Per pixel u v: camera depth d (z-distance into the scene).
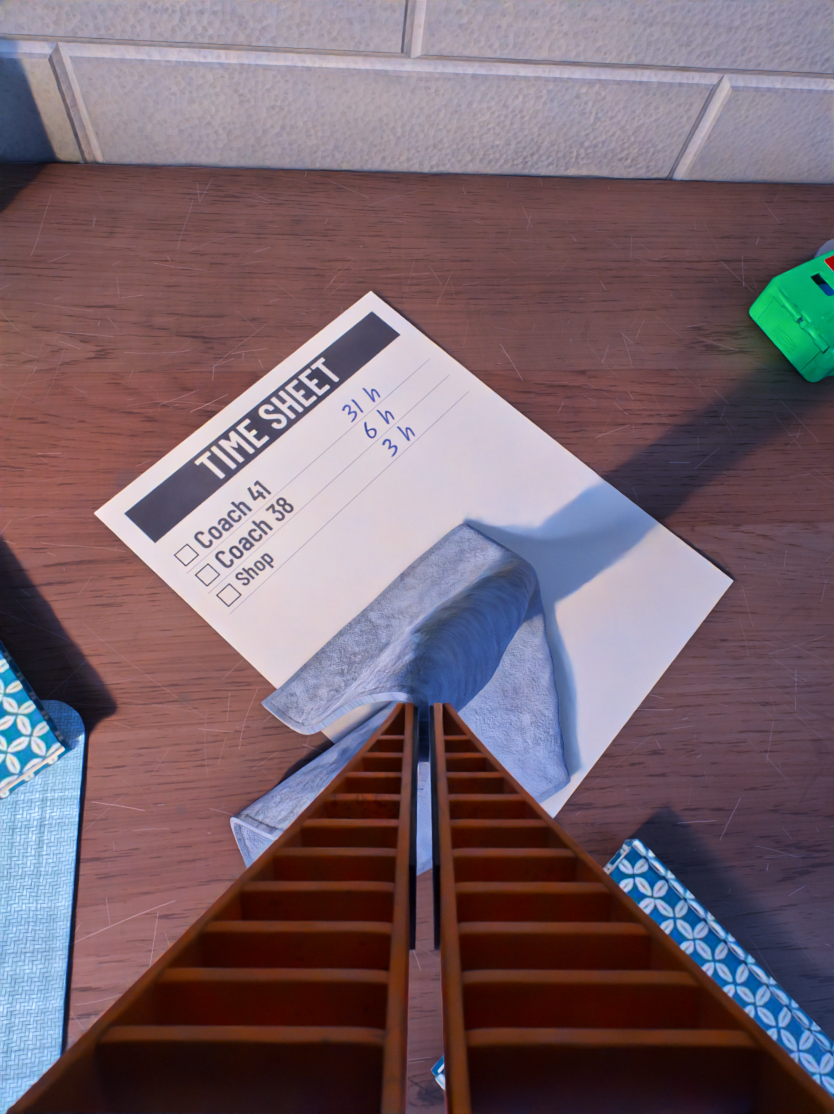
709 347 0.491
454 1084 0.077
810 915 0.365
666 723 0.394
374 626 0.390
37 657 0.373
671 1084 0.083
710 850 0.372
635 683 0.397
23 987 0.319
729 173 0.550
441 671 0.216
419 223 0.505
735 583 0.429
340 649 0.383
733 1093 0.083
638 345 0.485
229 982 0.092
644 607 0.415
